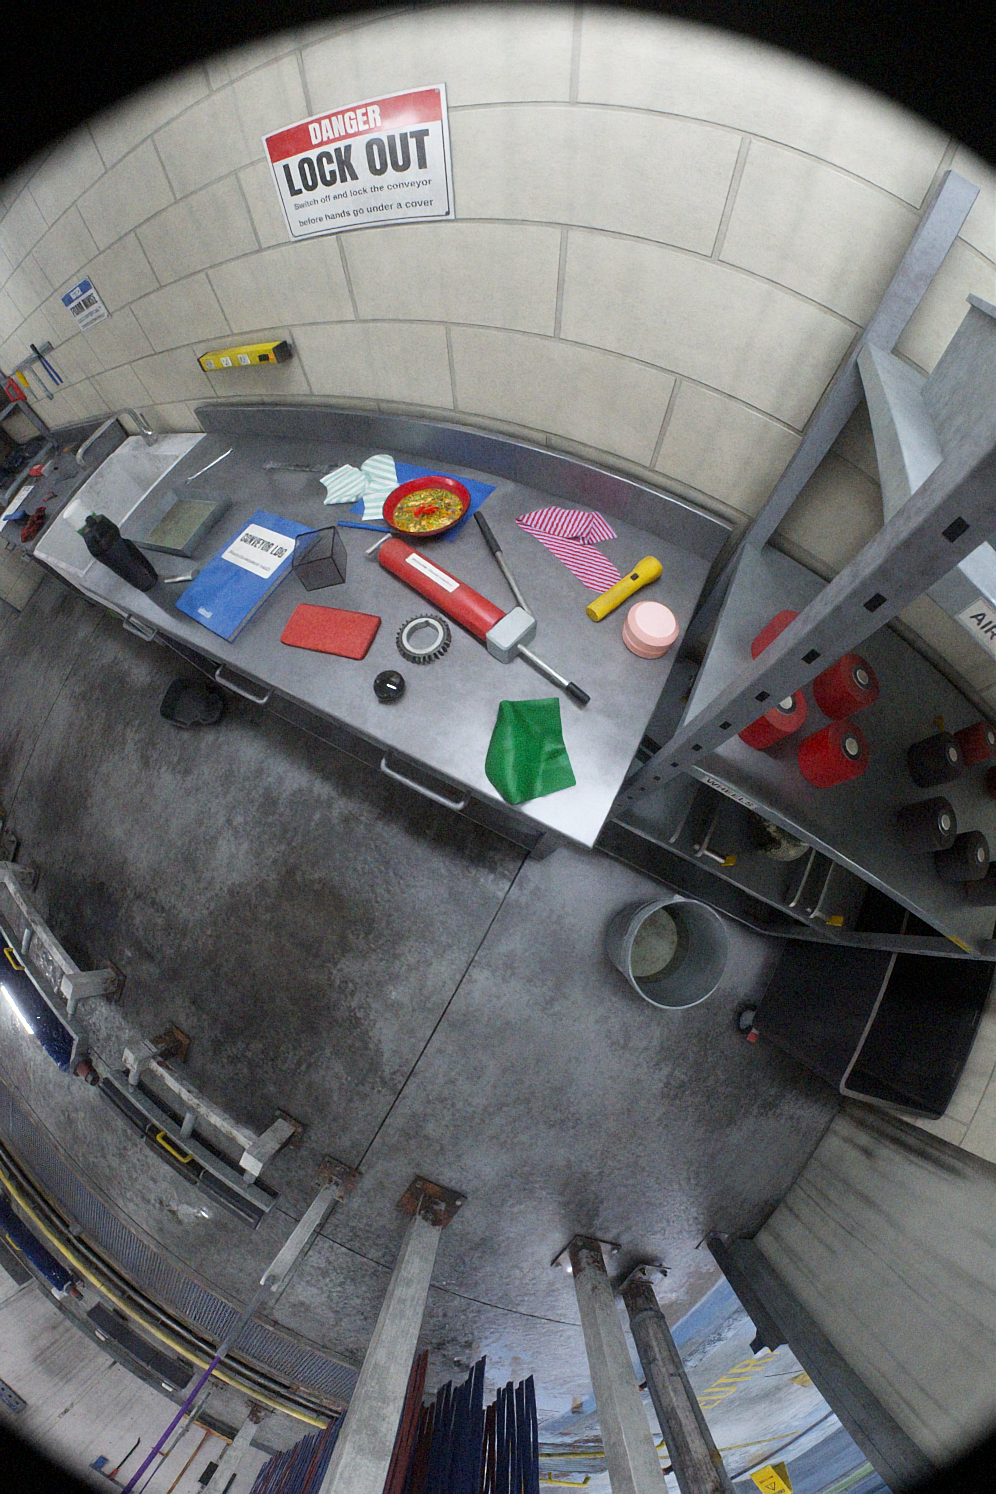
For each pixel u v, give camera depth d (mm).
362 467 776
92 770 1597
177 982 1422
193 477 805
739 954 1440
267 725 1617
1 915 1229
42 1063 1293
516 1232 1230
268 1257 1158
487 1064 1381
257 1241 1177
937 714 546
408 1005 1422
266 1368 908
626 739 653
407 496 715
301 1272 1148
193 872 1508
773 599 594
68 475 898
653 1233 1211
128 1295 960
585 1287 981
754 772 540
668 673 674
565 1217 1244
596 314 380
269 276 369
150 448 899
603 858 1513
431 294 409
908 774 538
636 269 285
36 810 1562
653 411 511
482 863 1513
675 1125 1318
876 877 510
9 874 1292
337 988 1431
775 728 476
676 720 1027
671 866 1386
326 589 712
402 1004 1423
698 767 541
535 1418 444
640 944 1448
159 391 715
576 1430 806
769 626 518
